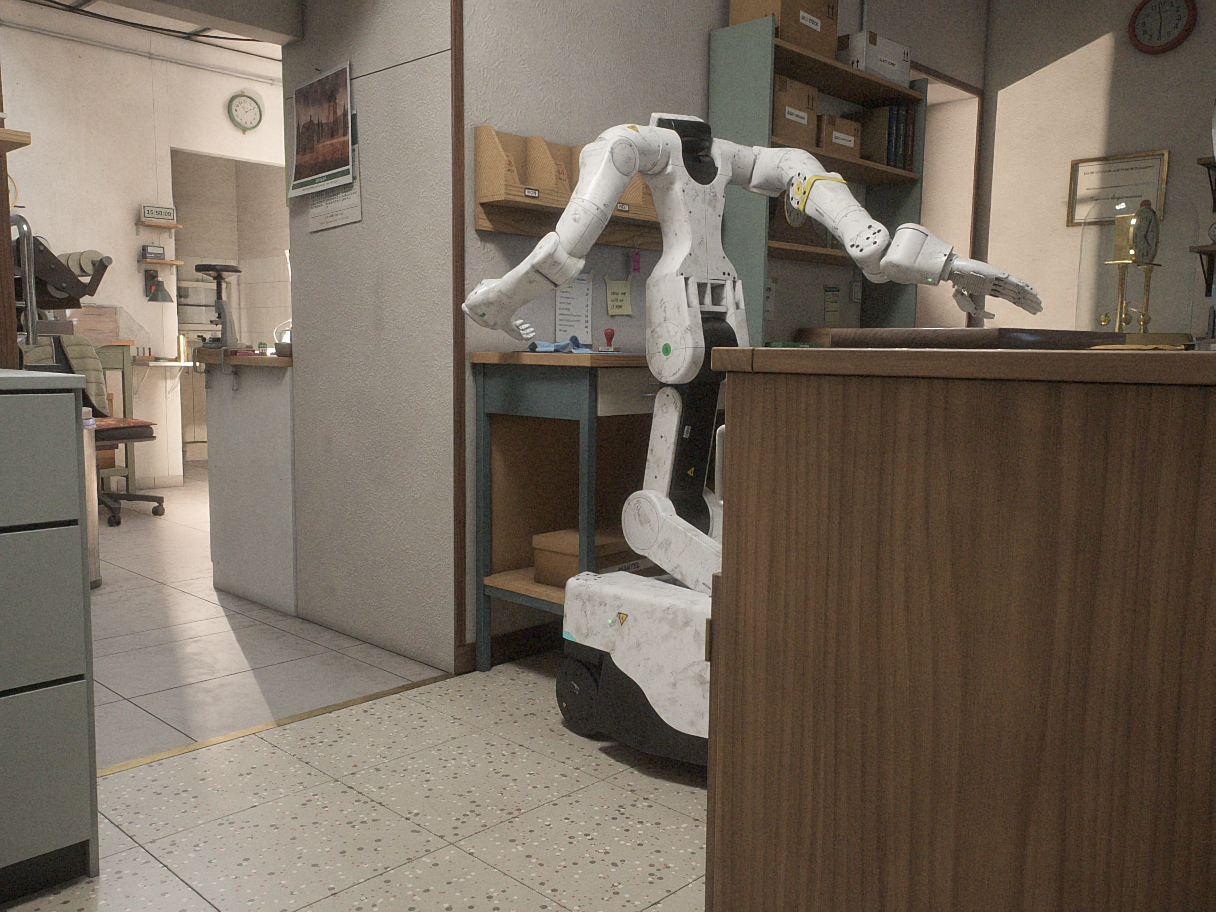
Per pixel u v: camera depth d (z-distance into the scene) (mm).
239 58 6610
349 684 2785
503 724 2502
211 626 3340
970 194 4918
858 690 1052
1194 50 4287
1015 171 4815
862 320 4235
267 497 3537
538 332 2995
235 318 8683
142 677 2831
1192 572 832
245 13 3042
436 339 2823
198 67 6414
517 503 2953
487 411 2807
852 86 3800
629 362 2583
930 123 5033
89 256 2214
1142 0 4408
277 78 6802
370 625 3156
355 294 3085
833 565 1062
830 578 1066
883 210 4137
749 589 1139
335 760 2279
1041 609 917
